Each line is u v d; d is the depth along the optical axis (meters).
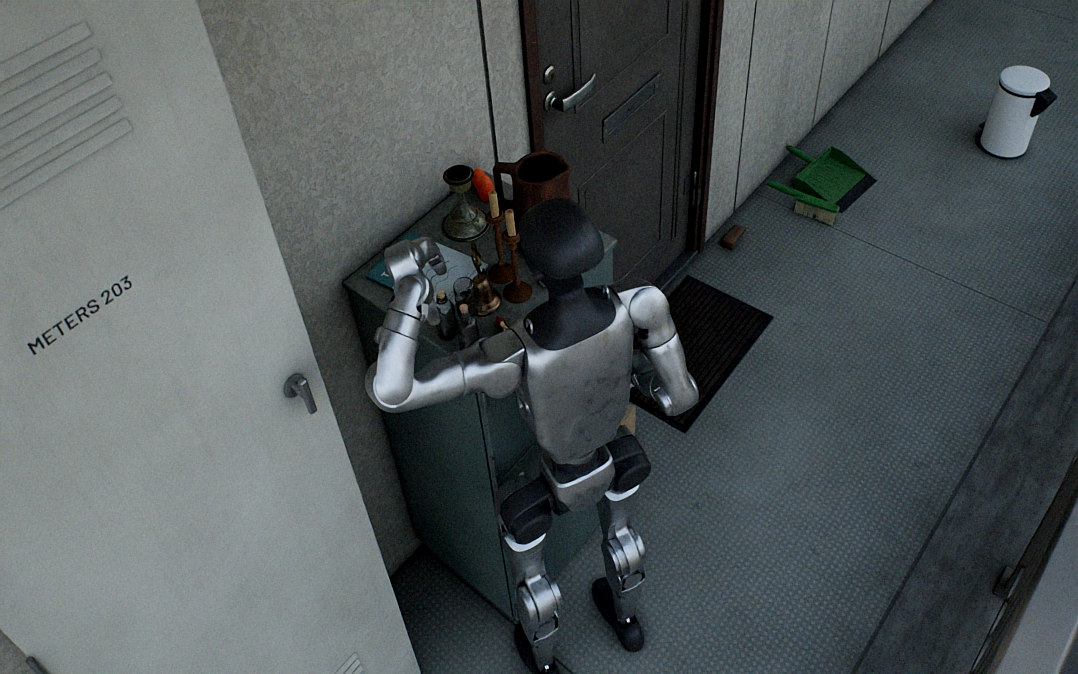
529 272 1.812
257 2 1.433
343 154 1.709
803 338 2.935
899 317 2.964
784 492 2.561
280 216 1.649
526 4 1.930
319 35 1.554
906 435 2.657
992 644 1.955
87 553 1.256
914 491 2.532
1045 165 3.413
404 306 1.376
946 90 3.777
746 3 2.765
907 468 2.583
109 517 1.261
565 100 2.157
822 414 2.730
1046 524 2.104
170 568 1.396
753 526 2.497
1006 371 2.785
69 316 1.088
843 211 3.326
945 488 2.531
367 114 1.716
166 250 1.158
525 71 2.035
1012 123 3.354
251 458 1.440
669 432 2.729
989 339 2.874
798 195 3.306
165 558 1.379
